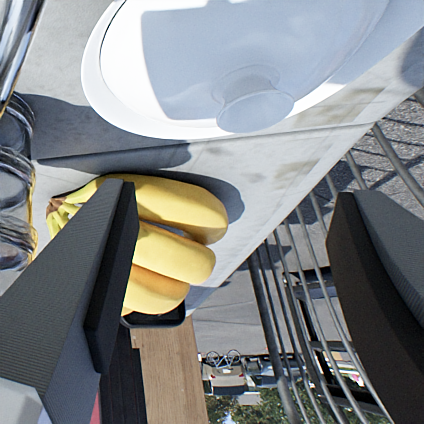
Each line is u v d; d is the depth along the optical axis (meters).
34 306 0.054
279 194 0.341
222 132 0.170
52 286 0.057
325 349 1.141
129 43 0.123
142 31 0.118
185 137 0.173
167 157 0.284
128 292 0.300
